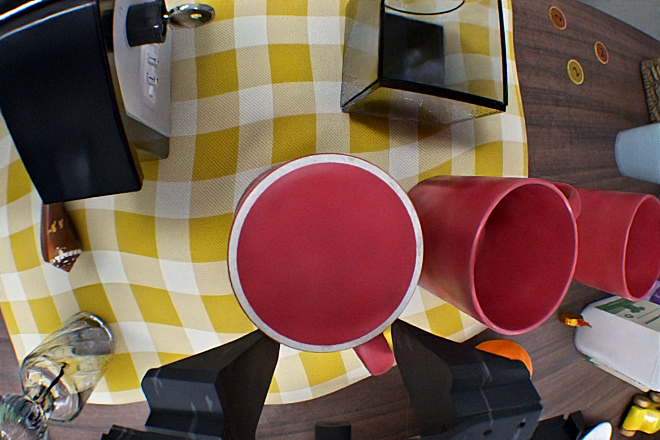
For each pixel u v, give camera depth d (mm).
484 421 95
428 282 219
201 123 224
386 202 156
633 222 254
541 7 275
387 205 156
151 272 227
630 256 258
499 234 259
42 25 76
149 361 232
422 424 136
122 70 116
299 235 149
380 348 173
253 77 228
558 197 180
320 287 153
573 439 95
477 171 272
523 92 277
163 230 226
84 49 89
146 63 146
